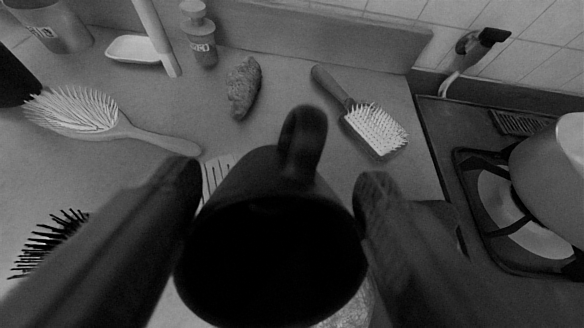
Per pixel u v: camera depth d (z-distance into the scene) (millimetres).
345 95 380
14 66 290
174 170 75
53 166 272
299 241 150
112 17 417
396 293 65
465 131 410
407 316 60
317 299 111
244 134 336
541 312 255
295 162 84
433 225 65
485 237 290
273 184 78
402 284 62
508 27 389
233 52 445
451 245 60
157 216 58
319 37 418
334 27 399
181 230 79
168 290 219
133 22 422
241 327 101
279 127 353
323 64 462
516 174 278
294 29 408
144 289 57
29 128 296
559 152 233
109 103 310
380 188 81
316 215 153
